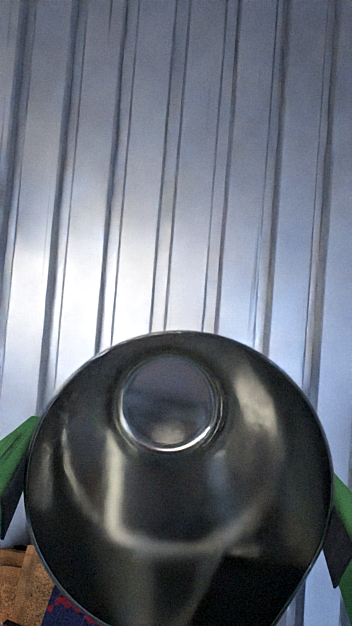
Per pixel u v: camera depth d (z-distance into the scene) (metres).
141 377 0.259
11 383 0.266
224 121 0.287
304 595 0.266
